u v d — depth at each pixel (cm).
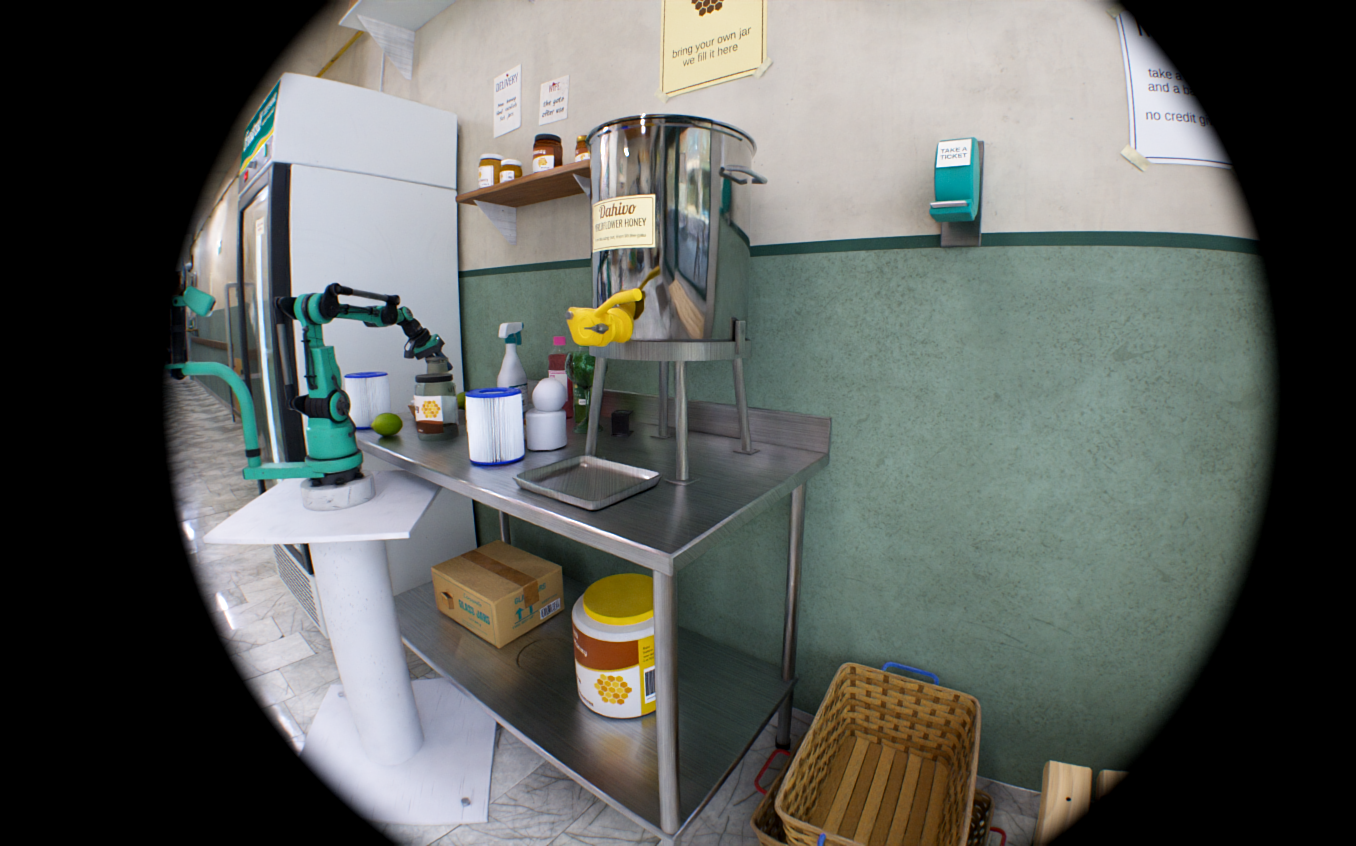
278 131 113.9
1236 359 65.0
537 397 101.5
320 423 89.0
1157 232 69.5
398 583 158.8
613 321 76.5
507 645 119.5
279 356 123.8
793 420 107.6
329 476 90.1
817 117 97.4
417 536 164.2
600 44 125.7
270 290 121.4
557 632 126.3
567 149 136.7
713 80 108.6
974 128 82.3
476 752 106.9
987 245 84.1
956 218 75.1
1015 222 81.1
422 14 166.5
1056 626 84.5
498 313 163.2
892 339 95.4
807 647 114.4
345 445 91.7
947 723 90.4
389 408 122.9
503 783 100.3
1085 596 81.4
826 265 100.7
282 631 142.4
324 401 88.5
